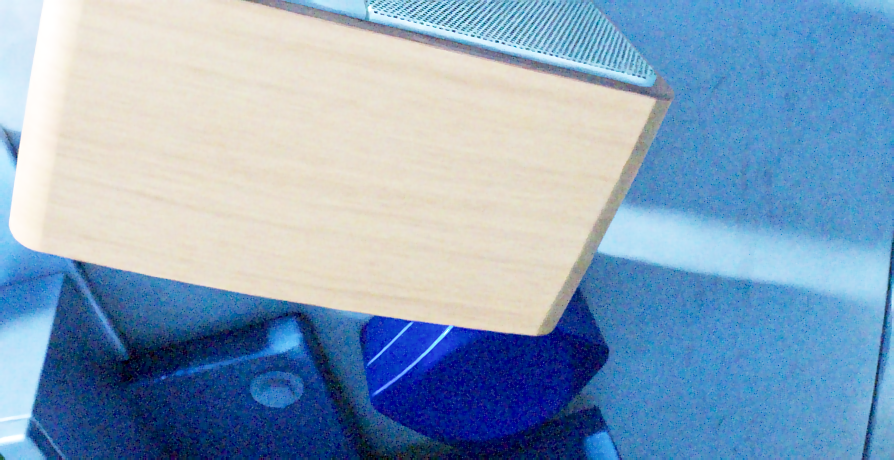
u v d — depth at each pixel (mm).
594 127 200
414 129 195
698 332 350
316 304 212
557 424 332
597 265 327
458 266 212
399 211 204
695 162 313
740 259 336
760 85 303
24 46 271
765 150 315
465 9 208
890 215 338
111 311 315
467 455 332
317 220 202
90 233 199
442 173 200
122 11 178
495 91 193
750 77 301
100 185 194
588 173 205
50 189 193
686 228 325
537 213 208
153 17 179
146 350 324
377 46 186
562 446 321
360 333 325
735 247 333
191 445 323
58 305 283
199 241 202
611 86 196
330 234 204
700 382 364
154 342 323
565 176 204
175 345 321
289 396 308
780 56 299
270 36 183
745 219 327
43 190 193
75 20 178
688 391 366
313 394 316
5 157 279
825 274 347
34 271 298
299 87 189
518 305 219
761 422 384
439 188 202
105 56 182
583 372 296
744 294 344
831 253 342
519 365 289
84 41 180
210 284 207
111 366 307
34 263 297
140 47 182
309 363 310
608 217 212
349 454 332
